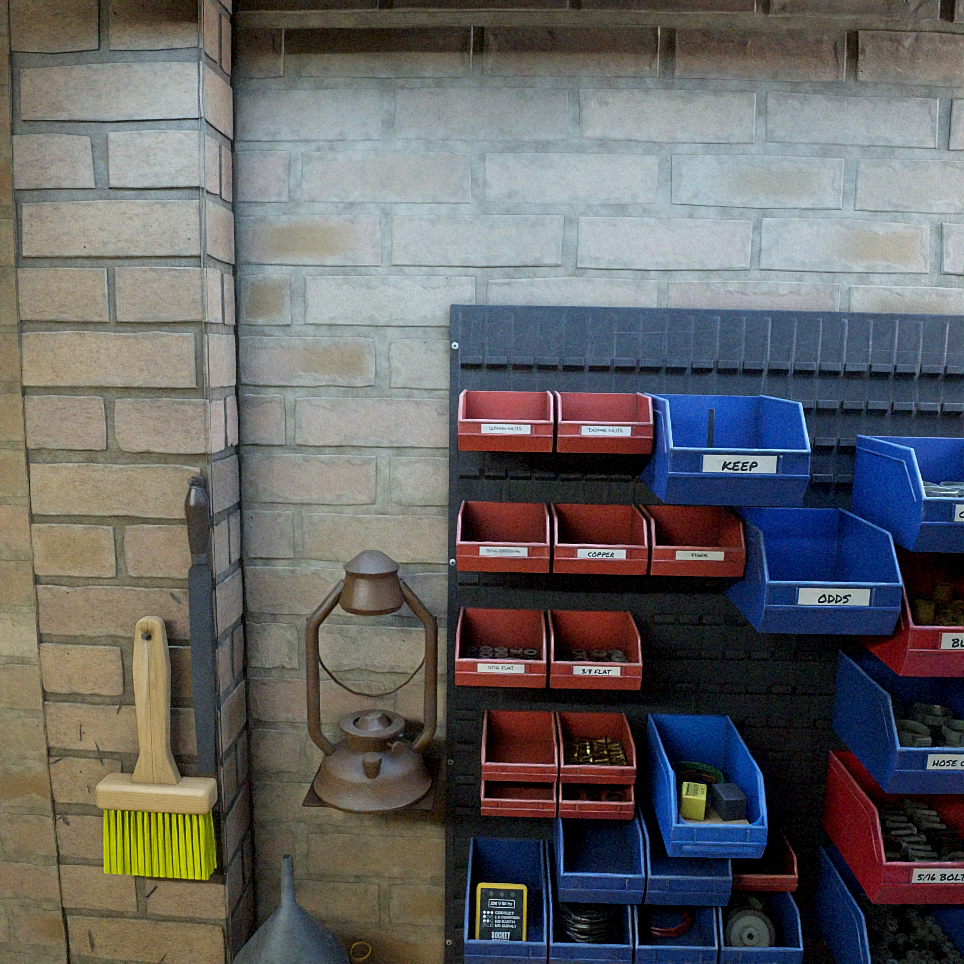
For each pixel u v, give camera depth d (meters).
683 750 1.115
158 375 0.980
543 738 1.120
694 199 1.031
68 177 0.951
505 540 1.083
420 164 1.039
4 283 1.082
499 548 0.970
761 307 1.047
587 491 1.080
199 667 1.006
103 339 0.977
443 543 1.107
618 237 1.042
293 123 1.037
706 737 1.111
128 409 0.987
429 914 1.187
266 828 1.179
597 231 1.042
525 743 1.110
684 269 1.044
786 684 1.106
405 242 1.053
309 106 1.034
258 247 1.061
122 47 0.928
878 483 0.981
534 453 1.076
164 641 0.996
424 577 1.115
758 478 0.875
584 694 1.120
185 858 1.010
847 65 1.002
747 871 1.051
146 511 1.003
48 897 1.211
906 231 1.026
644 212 1.038
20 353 0.982
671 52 1.008
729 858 0.975
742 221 1.033
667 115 1.018
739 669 1.106
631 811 1.017
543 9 1.006
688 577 1.091
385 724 1.052
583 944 0.985
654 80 1.014
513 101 1.023
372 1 1.012
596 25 1.006
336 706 1.147
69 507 1.007
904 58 0.996
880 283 1.038
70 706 1.045
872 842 0.961
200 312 0.967
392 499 1.102
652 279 1.049
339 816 1.170
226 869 1.073
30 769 1.182
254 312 1.074
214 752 1.024
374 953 1.201
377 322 1.069
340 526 1.110
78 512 1.007
